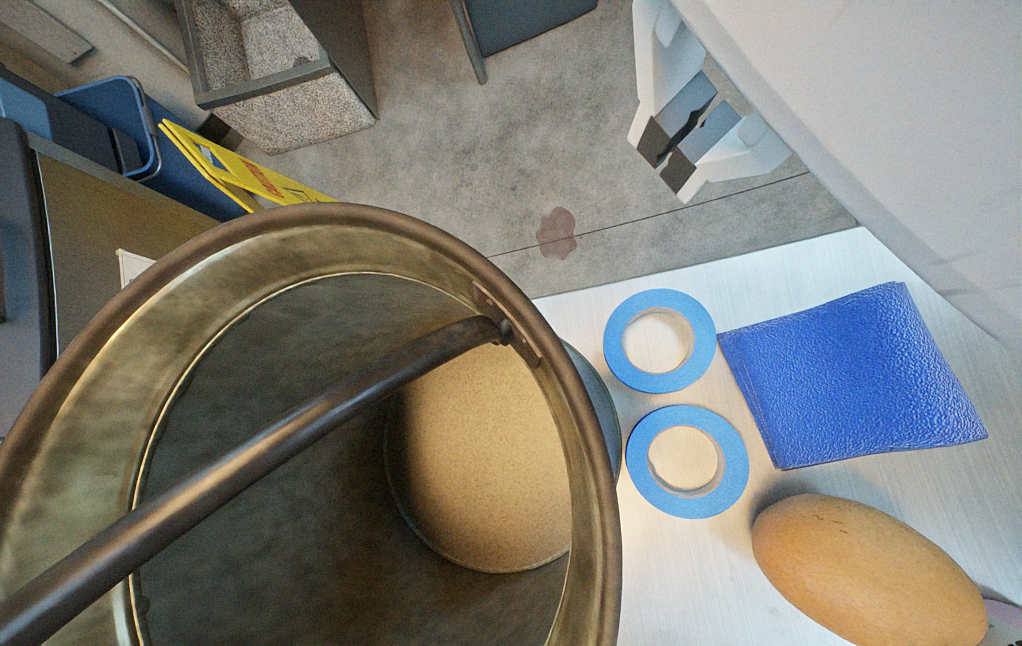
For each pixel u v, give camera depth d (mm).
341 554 322
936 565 257
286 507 295
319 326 256
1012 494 327
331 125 1596
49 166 965
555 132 1411
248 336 221
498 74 1489
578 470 137
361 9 1654
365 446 412
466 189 1487
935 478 336
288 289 198
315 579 285
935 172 60
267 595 251
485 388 428
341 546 328
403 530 418
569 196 1377
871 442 337
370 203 1594
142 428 205
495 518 412
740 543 364
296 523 299
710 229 1244
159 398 206
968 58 51
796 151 72
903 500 340
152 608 205
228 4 1695
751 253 384
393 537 395
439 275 163
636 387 382
